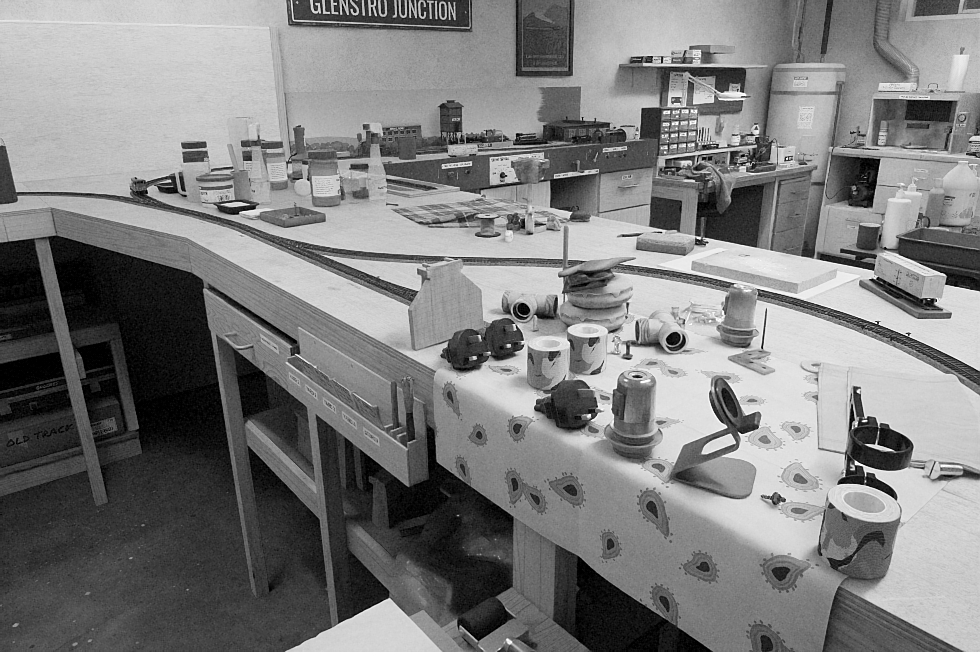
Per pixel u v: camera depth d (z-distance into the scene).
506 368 0.887
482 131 3.982
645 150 3.992
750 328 0.943
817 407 0.771
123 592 2.002
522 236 1.626
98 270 2.894
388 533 1.375
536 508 0.764
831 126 5.380
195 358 3.272
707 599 0.598
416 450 0.933
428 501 1.478
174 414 3.081
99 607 1.944
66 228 2.055
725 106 5.377
